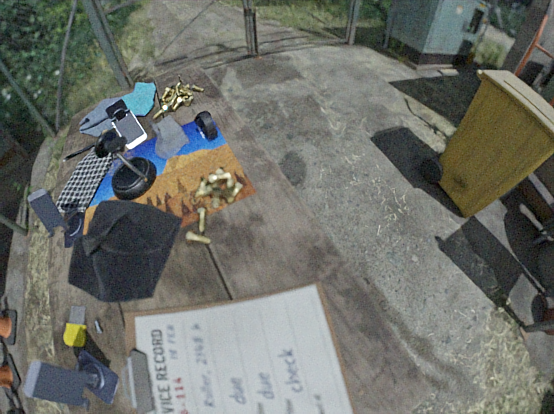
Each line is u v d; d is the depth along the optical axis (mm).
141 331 277
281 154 1572
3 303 892
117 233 326
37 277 1051
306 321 289
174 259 348
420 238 1187
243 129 518
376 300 1017
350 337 276
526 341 717
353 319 291
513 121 679
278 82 2154
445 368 770
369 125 1750
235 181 432
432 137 1686
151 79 725
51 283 310
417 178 1428
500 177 857
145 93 603
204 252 355
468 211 1153
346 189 1395
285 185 424
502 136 769
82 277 314
